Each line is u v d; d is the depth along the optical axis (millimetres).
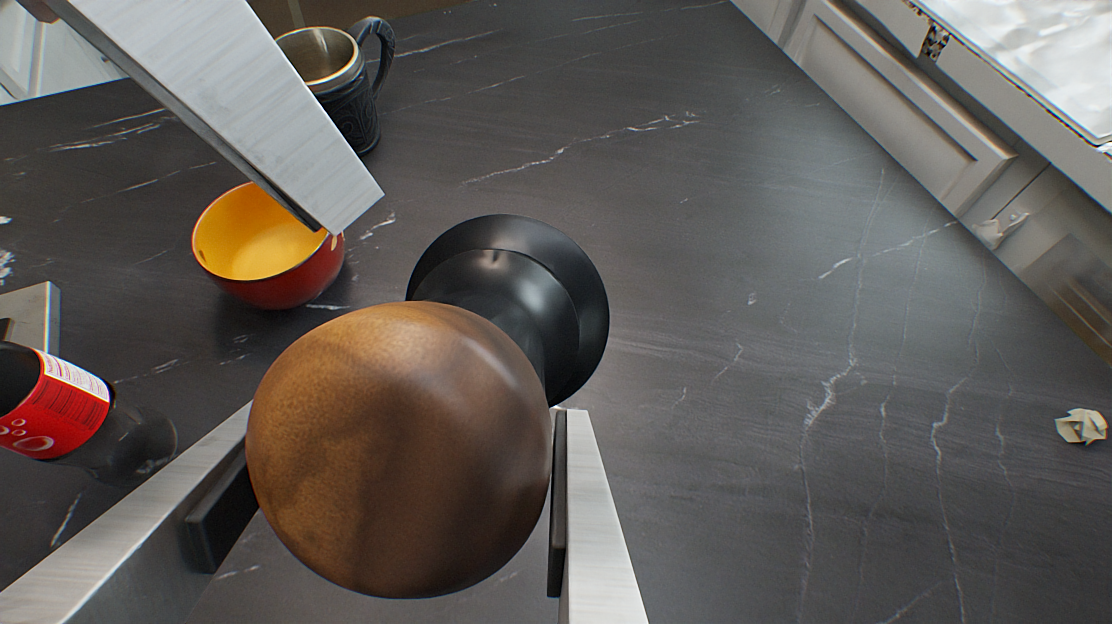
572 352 153
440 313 84
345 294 516
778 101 669
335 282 523
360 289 519
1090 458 448
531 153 616
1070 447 452
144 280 520
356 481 77
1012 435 457
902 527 418
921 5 632
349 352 76
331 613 382
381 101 656
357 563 80
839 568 403
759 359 489
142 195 574
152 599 70
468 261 148
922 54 672
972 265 546
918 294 528
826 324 509
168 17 79
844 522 419
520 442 79
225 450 85
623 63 701
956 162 656
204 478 79
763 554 407
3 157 599
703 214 574
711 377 479
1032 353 497
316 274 458
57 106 642
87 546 66
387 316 79
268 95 87
